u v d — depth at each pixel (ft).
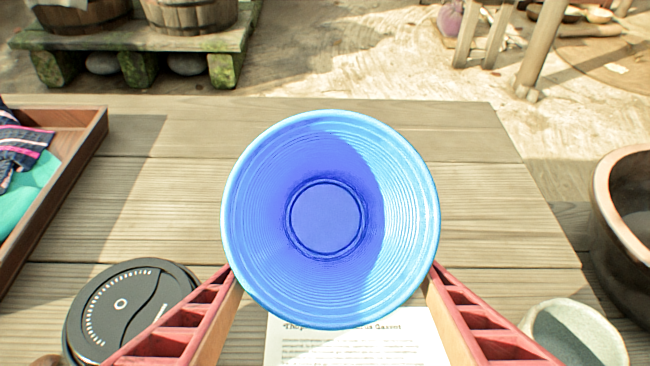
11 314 1.233
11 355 1.139
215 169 1.763
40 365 1.063
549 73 6.745
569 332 1.121
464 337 0.321
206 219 1.549
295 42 7.332
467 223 1.570
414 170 0.436
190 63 6.128
